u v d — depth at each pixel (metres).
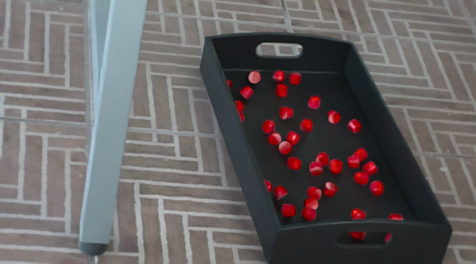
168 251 1.755
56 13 2.200
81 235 1.702
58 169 1.858
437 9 2.448
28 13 2.184
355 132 2.048
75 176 1.852
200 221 1.819
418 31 2.367
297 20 2.323
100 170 1.645
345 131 2.051
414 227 1.781
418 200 1.894
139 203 1.827
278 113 2.059
